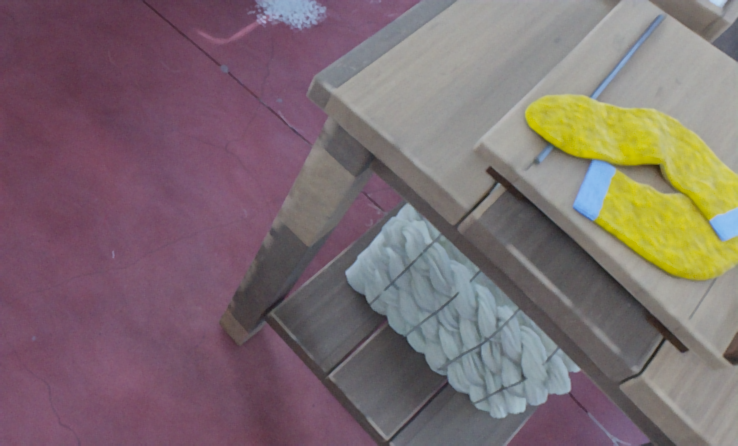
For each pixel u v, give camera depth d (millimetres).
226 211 1300
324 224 743
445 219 586
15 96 1494
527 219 491
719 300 401
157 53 1534
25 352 1179
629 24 550
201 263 1245
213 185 1334
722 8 588
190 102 1450
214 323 1180
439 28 606
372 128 553
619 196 448
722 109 490
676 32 542
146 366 1148
